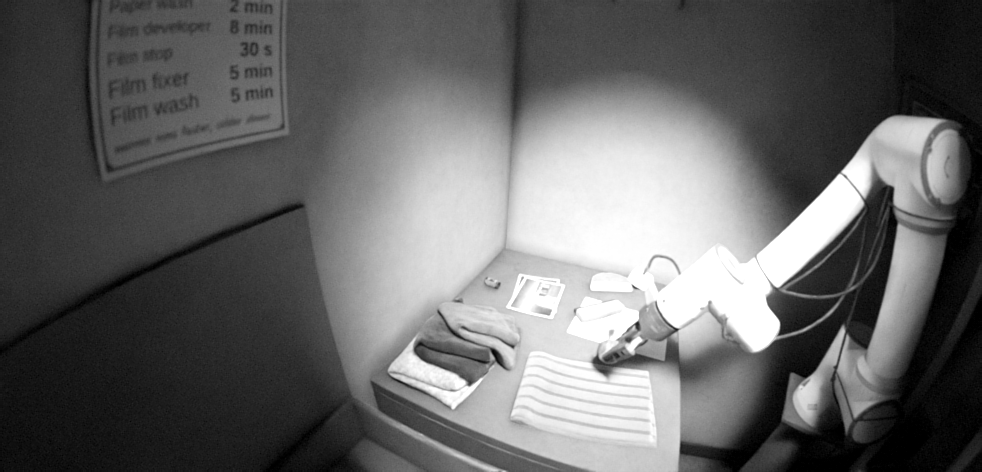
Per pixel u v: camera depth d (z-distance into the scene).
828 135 0.659
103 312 0.175
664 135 0.898
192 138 0.257
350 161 0.494
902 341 0.229
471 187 0.900
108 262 0.186
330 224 0.480
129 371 0.197
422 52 0.590
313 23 0.363
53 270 0.126
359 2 0.420
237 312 0.336
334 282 0.506
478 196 0.951
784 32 0.631
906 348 0.223
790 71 0.663
